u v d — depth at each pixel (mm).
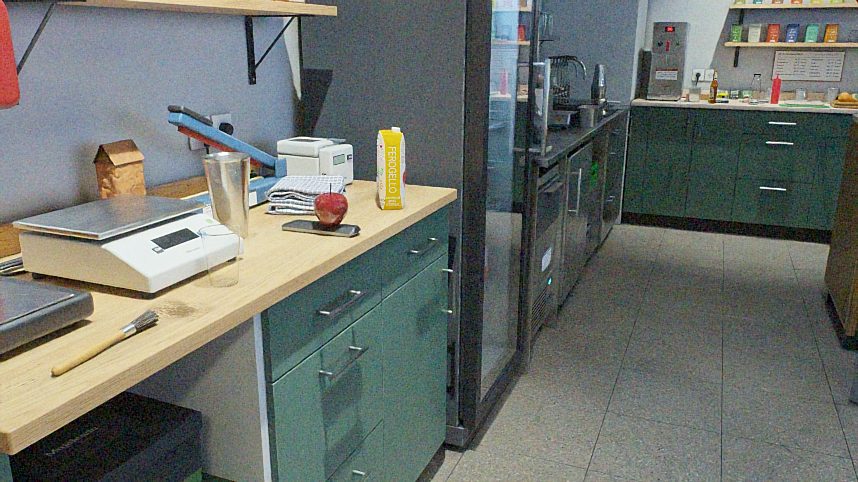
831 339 3253
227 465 1333
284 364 1290
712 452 2350
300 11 1803
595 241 4375
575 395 2722
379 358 1685
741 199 4917
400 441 1873
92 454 1055
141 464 1066
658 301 3716
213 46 1867
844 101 4605
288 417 1325
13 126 1362
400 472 1898
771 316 3522
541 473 2229
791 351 3124
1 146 1344
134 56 1621
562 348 3138
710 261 4401
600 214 4339
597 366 2966
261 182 1801
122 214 1252
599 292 3844
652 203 5156
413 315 1858
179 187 1775
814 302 3716
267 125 2131
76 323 1028
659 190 5113
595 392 2746
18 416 782
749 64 5195
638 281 4025
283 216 1677
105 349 952
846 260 3241
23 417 780
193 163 1845
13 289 1025
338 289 1452
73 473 1009
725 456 2327
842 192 3536
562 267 3309
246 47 1996
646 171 5113
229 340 1249
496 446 2375
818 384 2823
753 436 2447
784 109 4652
